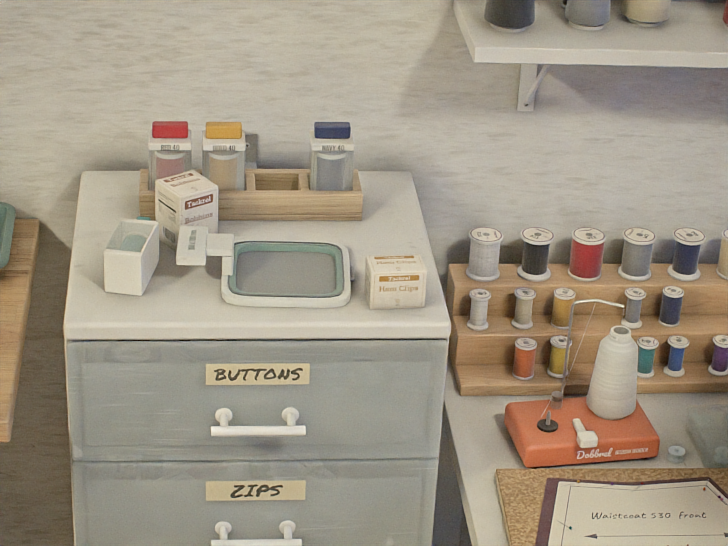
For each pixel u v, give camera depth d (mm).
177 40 2123
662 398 2192
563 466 2051
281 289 1923
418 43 2153
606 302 2032
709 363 2241
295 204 2064
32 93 2138
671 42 2023
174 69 2140
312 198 2062
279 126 2190
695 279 2258
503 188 2259
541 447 2024
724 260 2257
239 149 2040
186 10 2105
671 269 2269
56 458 2394
